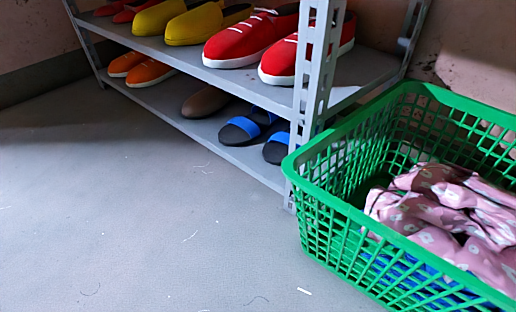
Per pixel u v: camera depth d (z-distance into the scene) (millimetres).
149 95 930
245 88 515
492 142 591
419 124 615
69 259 601
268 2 762
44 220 675
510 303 260
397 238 319
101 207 705
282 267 591
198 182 762
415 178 500
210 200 719
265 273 582
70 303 532
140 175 782
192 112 816
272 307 531
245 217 682
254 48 564
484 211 438
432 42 554
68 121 969
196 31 645
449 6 494
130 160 824
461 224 436
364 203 699
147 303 536
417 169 522
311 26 536
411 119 623
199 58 608
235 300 542
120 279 571
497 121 505
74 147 870
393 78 652
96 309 525
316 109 438
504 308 278
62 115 997
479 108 516
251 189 743
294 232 651
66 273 577
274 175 673
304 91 421
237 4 760
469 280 279
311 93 415
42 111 1021
